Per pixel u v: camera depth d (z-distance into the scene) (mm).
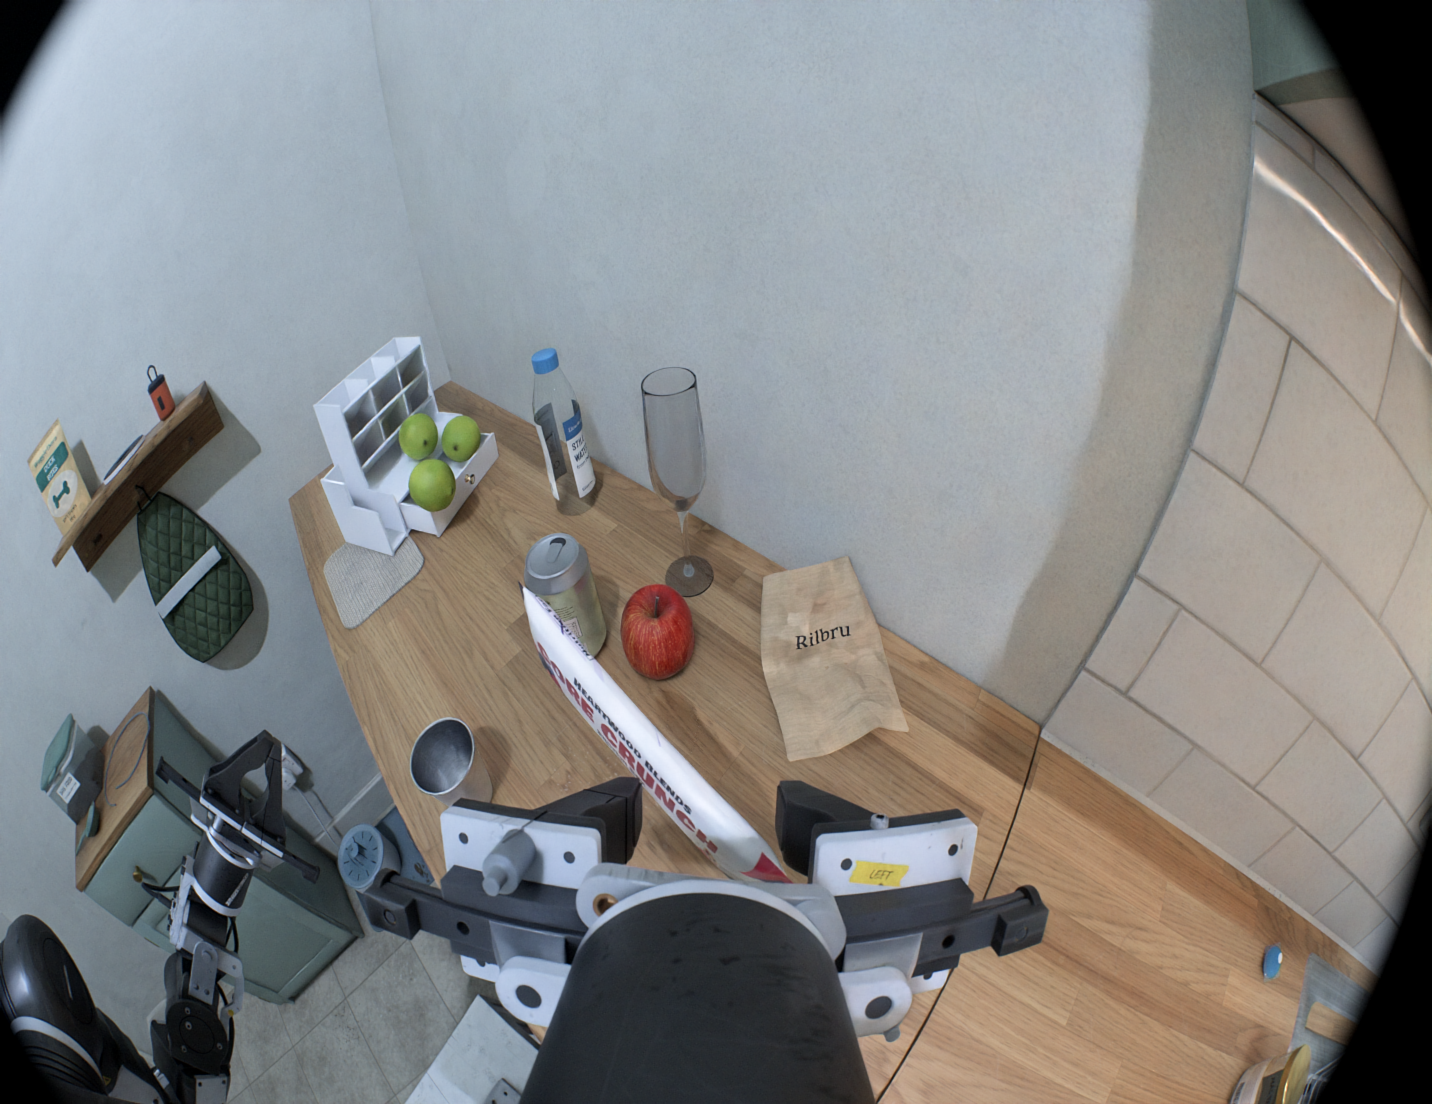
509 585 602
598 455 761
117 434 464
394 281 882
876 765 406
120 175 270
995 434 319
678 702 474
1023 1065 207
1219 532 192
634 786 168
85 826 356
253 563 821
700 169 377
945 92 213
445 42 473
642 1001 52
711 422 545
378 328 897
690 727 455
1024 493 322
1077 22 122
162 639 648
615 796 157
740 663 496
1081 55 134
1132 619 276
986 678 432
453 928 96
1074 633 333
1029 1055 211
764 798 401
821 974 64
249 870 254
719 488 594
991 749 393
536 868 105
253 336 672
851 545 487
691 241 430
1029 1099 186
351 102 617
